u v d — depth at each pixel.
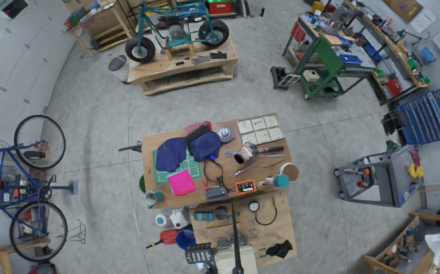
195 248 0.583
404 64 1.152
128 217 1.380
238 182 0.738
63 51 2.123
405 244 0.906
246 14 2.489
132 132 1.688
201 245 0.611
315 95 1.663
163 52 1.472
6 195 0.725
